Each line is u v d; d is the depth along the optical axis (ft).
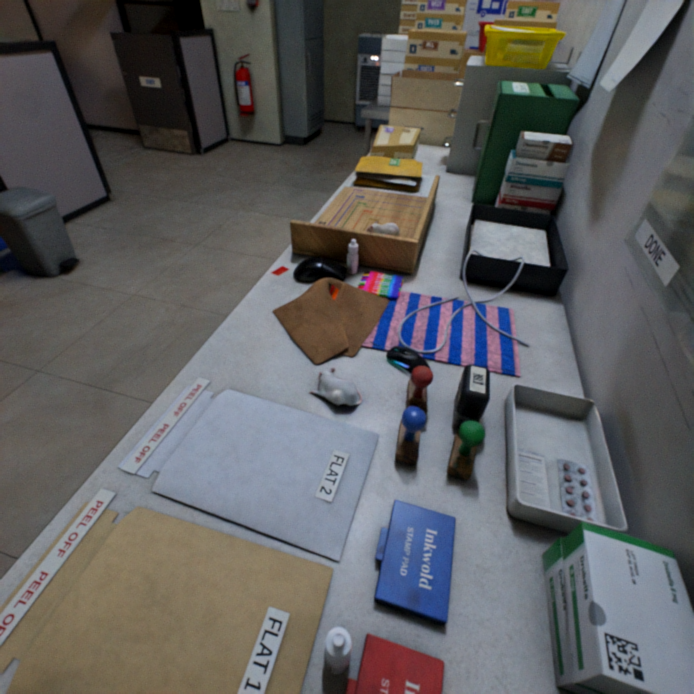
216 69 12.708
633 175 2.103
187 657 1.154
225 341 2.293
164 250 7.997
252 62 12.398
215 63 12.600
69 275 7.192
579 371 2.242
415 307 2.581
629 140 2.254
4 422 4.723
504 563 1.425
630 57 2.271
